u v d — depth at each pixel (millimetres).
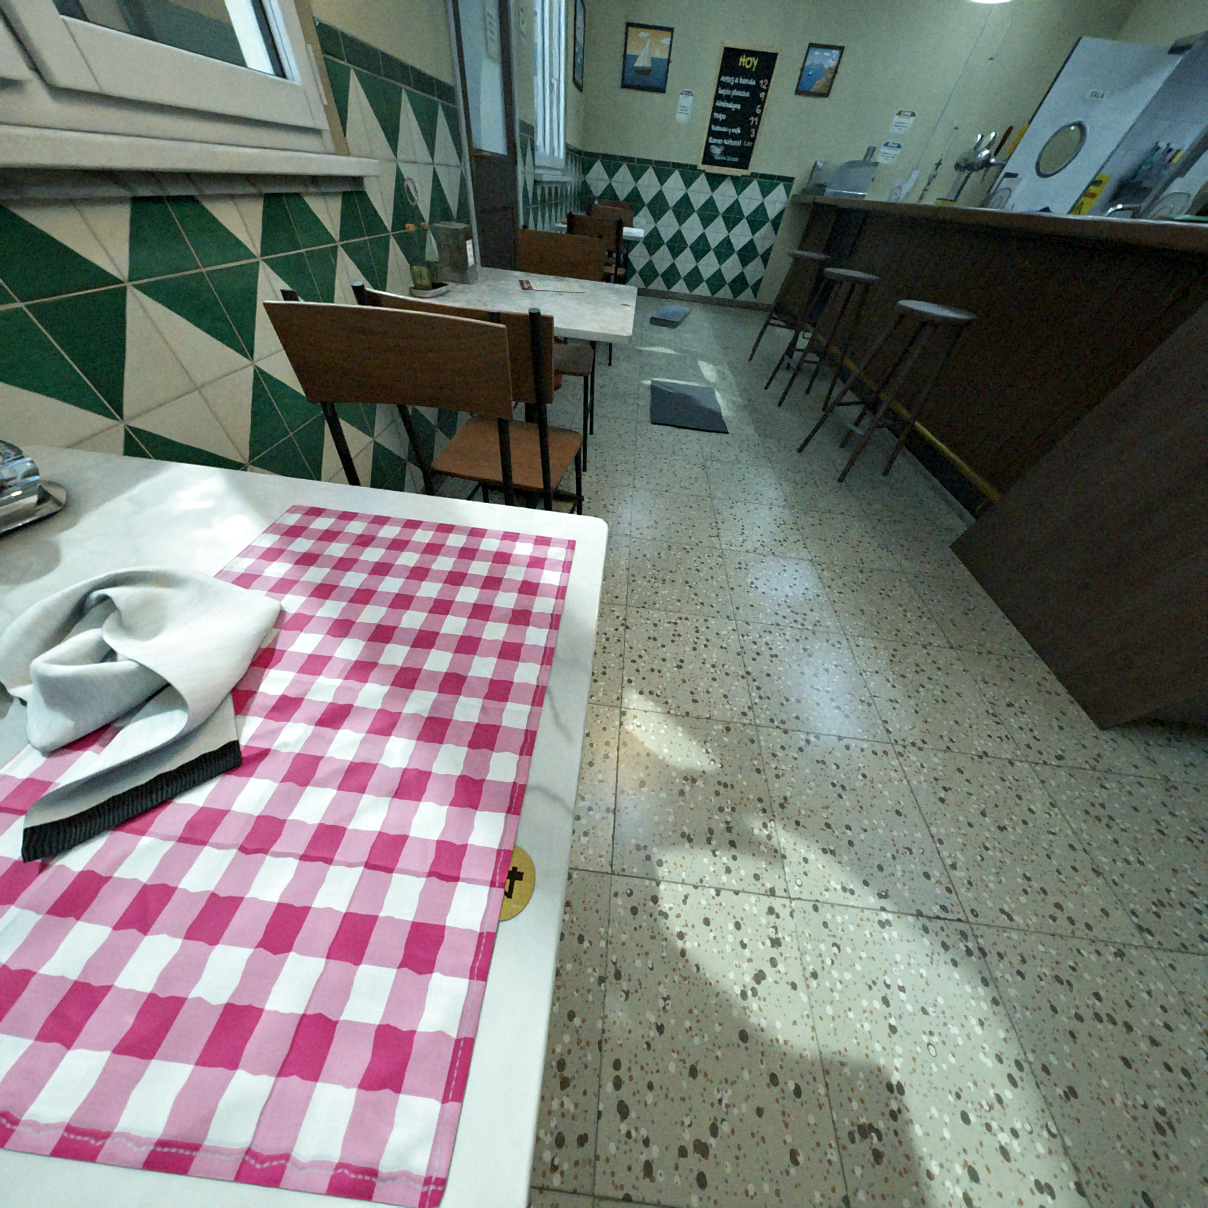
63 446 533
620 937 751
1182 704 1021
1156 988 768
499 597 339
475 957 184
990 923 816
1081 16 3288
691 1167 582
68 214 510
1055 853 919
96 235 539
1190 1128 649
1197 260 1273
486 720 263
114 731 239
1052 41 3388
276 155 721
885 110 3751
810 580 1511
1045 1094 661
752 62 3617
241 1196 138
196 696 231
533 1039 169
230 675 253
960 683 1235
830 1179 585
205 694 236
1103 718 1156
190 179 623
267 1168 142
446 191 1453
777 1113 623
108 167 501
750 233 4492
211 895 191
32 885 188
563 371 1583
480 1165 147
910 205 2299
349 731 251
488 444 1112
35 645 255
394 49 1079
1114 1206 590
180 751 232
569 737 261
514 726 262
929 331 1624
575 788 240
